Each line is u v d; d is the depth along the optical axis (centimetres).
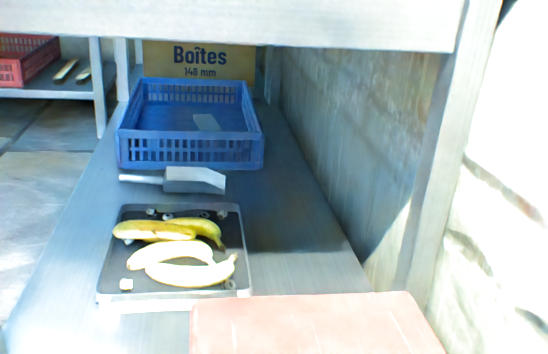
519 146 57.3
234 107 189.3
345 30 53.5
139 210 108.9
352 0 52.2
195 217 101.9
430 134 61.9
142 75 231.3
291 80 194.6
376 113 101.9
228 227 105.0
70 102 257.9
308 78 164.0
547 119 52.8
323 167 145.5
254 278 92.7
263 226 110.6
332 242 106.5
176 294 80.6
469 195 67.3
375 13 53.2
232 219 109.0
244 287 87.2
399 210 90.3
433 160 61.4
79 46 252.9
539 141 54.0
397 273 72.0
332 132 134.9
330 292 90.4
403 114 88.9
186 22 50.8
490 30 55.1
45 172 178.8
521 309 56.8
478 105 65.3
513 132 58.3
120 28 50.1
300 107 177.1
